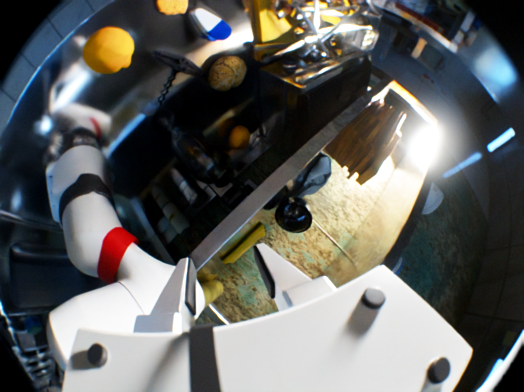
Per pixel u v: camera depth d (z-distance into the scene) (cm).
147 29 11.4
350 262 43.6
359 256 41.3
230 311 58.0
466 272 46.9
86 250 12.7
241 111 49.2
